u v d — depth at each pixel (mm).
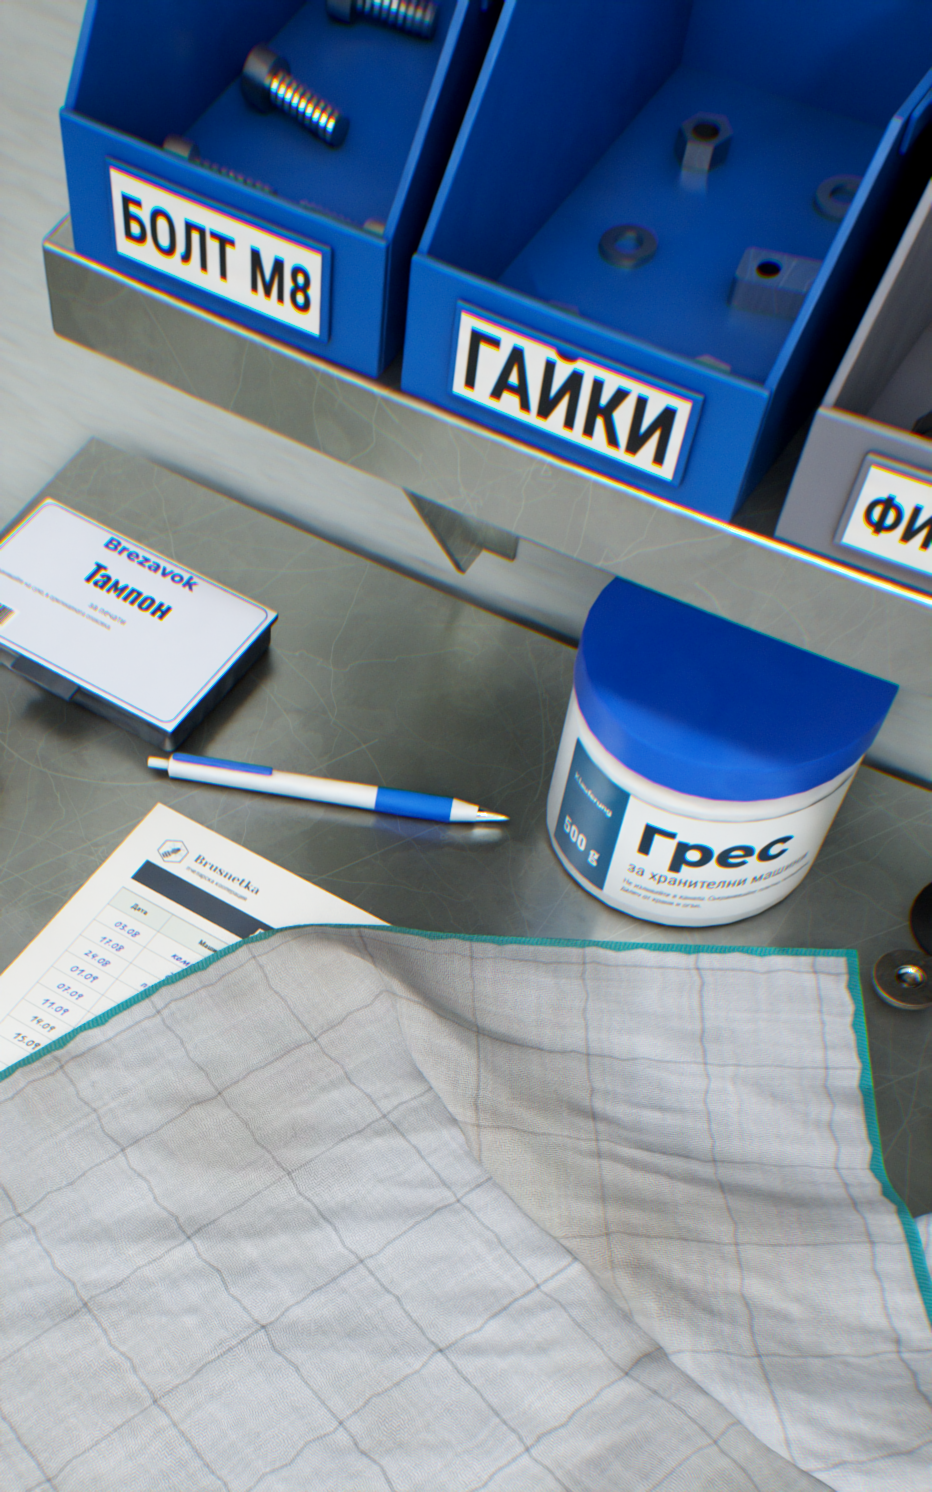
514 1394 541
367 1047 605
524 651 705
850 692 574
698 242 498
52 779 670
